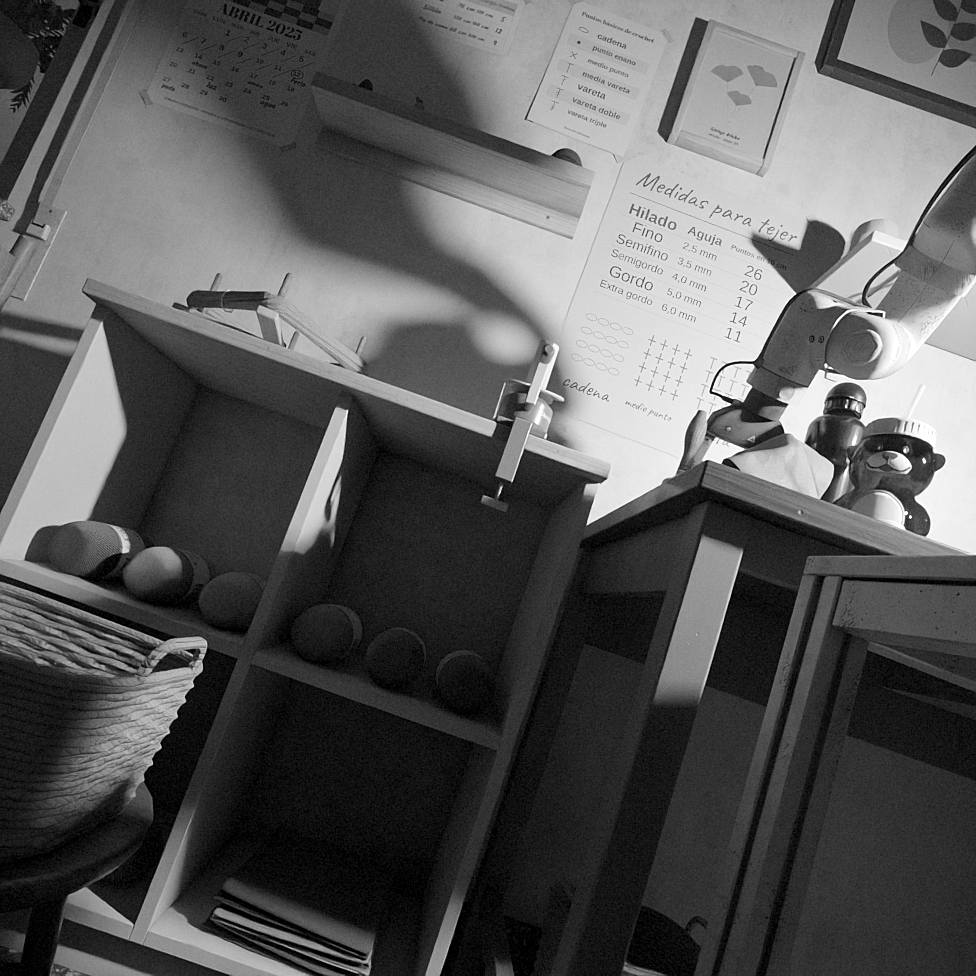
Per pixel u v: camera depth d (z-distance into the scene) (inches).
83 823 19.81
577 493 34.75
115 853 19.92
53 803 18.04
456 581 43.86
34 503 32.27
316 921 30.71
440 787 42.09
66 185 46.77
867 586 17.10
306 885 34.07
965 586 14.51
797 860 17.17
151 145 47.53
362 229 47.62
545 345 30.10
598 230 48.62
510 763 43.37
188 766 41.37
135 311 31.66
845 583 17.87
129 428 38.14
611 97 50.11
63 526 32.71
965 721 43.25
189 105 48.06
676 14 51.41
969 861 44.26
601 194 49.06
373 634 43.10
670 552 26.16
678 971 35.40
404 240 47.70
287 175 47.83
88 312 45.67
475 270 47.71
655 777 21.28
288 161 47.98
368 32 49.70
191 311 36.63
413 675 33.06
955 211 26.58
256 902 30.43
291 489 44.02
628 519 30.67
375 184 48.13
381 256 47.44
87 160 47.10
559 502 41.35
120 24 48.60
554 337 47.39
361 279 47.12
